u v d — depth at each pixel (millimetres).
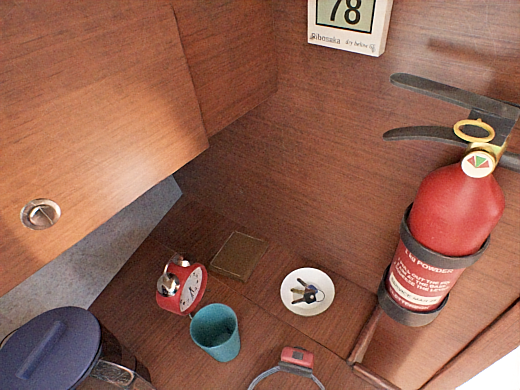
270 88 409
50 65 191
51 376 347
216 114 348
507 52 260
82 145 226
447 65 292
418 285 383
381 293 461
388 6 279
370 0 278
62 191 228
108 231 648
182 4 261
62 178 224
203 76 311
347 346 555
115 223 661
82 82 209
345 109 386
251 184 617
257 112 477
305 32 349
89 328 384
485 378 1230
